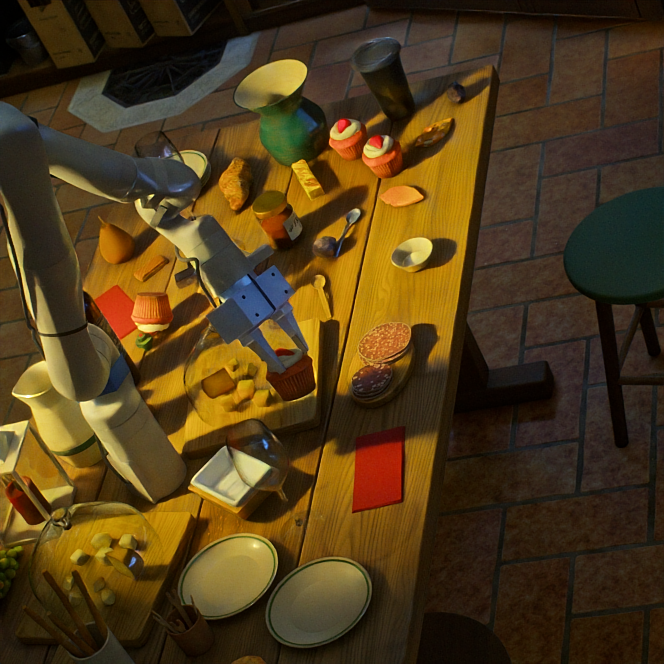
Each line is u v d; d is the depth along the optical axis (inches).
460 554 135.96
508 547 134.56
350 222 121.68
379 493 100.76
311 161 130.04
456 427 146.91
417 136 127.08
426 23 198.69
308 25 209.03
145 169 98.05
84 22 215.23
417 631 93.52
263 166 132.10
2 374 178.86
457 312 110.56
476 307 157.61
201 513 105.57
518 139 174.59
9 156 90.17
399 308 112.97
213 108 202.84
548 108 176.63
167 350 119.31
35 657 101.65
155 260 127.22
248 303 99.24
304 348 102.68
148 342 119.42
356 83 194.68
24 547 109.56
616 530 131.54
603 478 136.07
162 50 216.91
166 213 100.33
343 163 128.17
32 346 180.54
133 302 125.11
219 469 105.96
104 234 127.98
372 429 105.29
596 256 128.10
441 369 106.94
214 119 200.99
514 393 145.05
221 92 204.95
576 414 142.51
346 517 100.51
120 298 126.04
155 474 106.79
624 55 178.67
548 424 142.91
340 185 126.17
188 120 203.01
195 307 121.81
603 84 176.22
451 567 135.30
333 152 129.80
